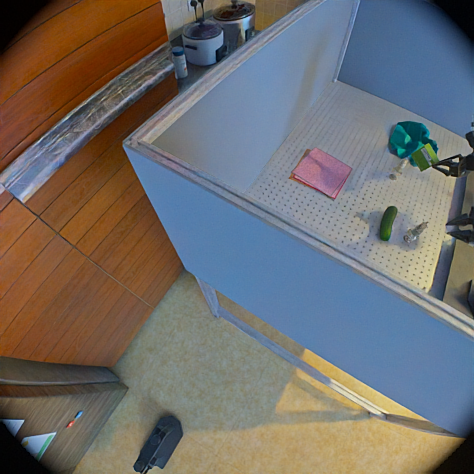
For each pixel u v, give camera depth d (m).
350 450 1.322
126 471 1.260
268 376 1.511
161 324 1.641
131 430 1.363
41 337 0.813
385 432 1.358
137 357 1.548
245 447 1.339
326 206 1.017
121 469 1.263
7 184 0.519
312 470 1.281
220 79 0.496
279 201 1.025
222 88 0.553
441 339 0.302
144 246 1.157
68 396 0.859
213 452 1.325
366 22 1.096
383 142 1.186
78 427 1.031
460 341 0.280
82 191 0.721
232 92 0.596
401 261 0.913
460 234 0.793
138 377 1.496
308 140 1.180
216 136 0.635
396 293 0.293
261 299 0.632
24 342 0.749
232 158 0.779
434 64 1.061
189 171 0.377
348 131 1.213
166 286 1.586
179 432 1.335
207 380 1.498
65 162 0.608
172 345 1.585
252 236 0.385
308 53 0.885
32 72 0.450
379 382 0.627
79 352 1.060
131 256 1.101
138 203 0.979
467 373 0.328
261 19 2.025
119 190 0.856
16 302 0.666
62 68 0.503
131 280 1.191
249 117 0.741
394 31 1.057
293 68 0.837
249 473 1.277
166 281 1.551
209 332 1.623
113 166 0.783
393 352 0.423
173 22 1.378
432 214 1.007
